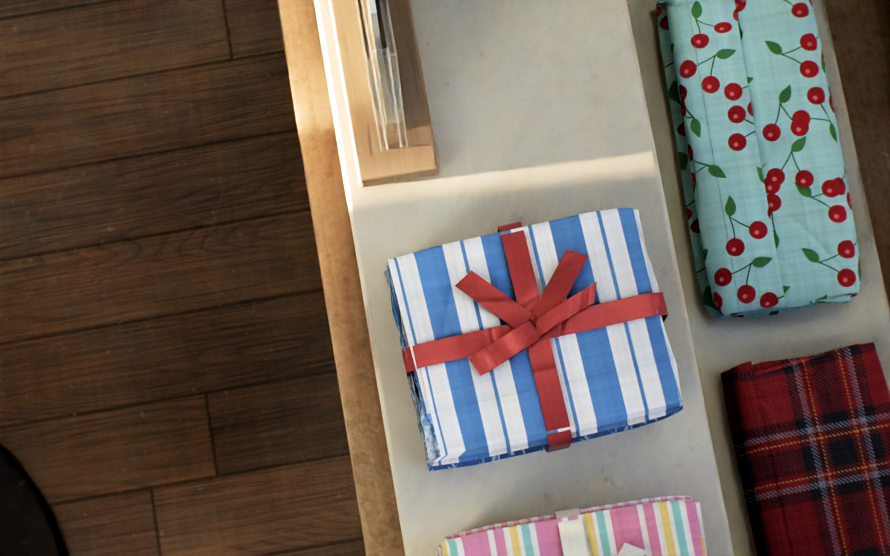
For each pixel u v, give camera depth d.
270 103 2.033
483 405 1.029
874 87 1.224
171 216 2.013
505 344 1.028
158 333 1.991
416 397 1.037
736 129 1.134
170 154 2.025
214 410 1.977
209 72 2.040
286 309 1.994
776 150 1.134
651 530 1.017
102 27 2.050
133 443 1.972
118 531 1.956
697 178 1.135
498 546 1.017
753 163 1.130
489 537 1.017
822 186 1.128
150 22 2.050
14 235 2.012
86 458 1.970
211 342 1.989
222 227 2.010
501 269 1.043
